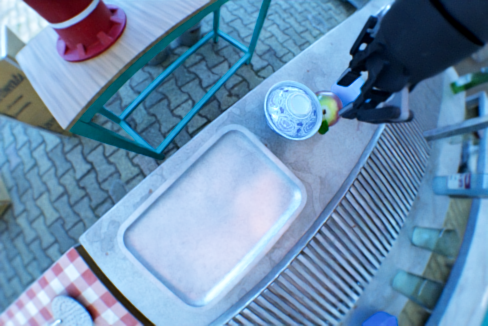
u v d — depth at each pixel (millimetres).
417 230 328
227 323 228
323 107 291
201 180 290
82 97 300
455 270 253
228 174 299
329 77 394
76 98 297
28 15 1131
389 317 222
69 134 942
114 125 1027
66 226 811
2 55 357
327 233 272
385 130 355
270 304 227
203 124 1122
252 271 264
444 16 62
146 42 353
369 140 367
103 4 295
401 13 86
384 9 452
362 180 308
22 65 290
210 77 1212
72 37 277
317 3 1680
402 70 112
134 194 269
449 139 439
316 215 305
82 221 844
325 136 350
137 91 1110
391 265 296
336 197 308
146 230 255
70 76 306
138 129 1046
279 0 1572
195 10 398
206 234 268
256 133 329
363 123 377
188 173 287
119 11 356
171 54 1217
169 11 385
